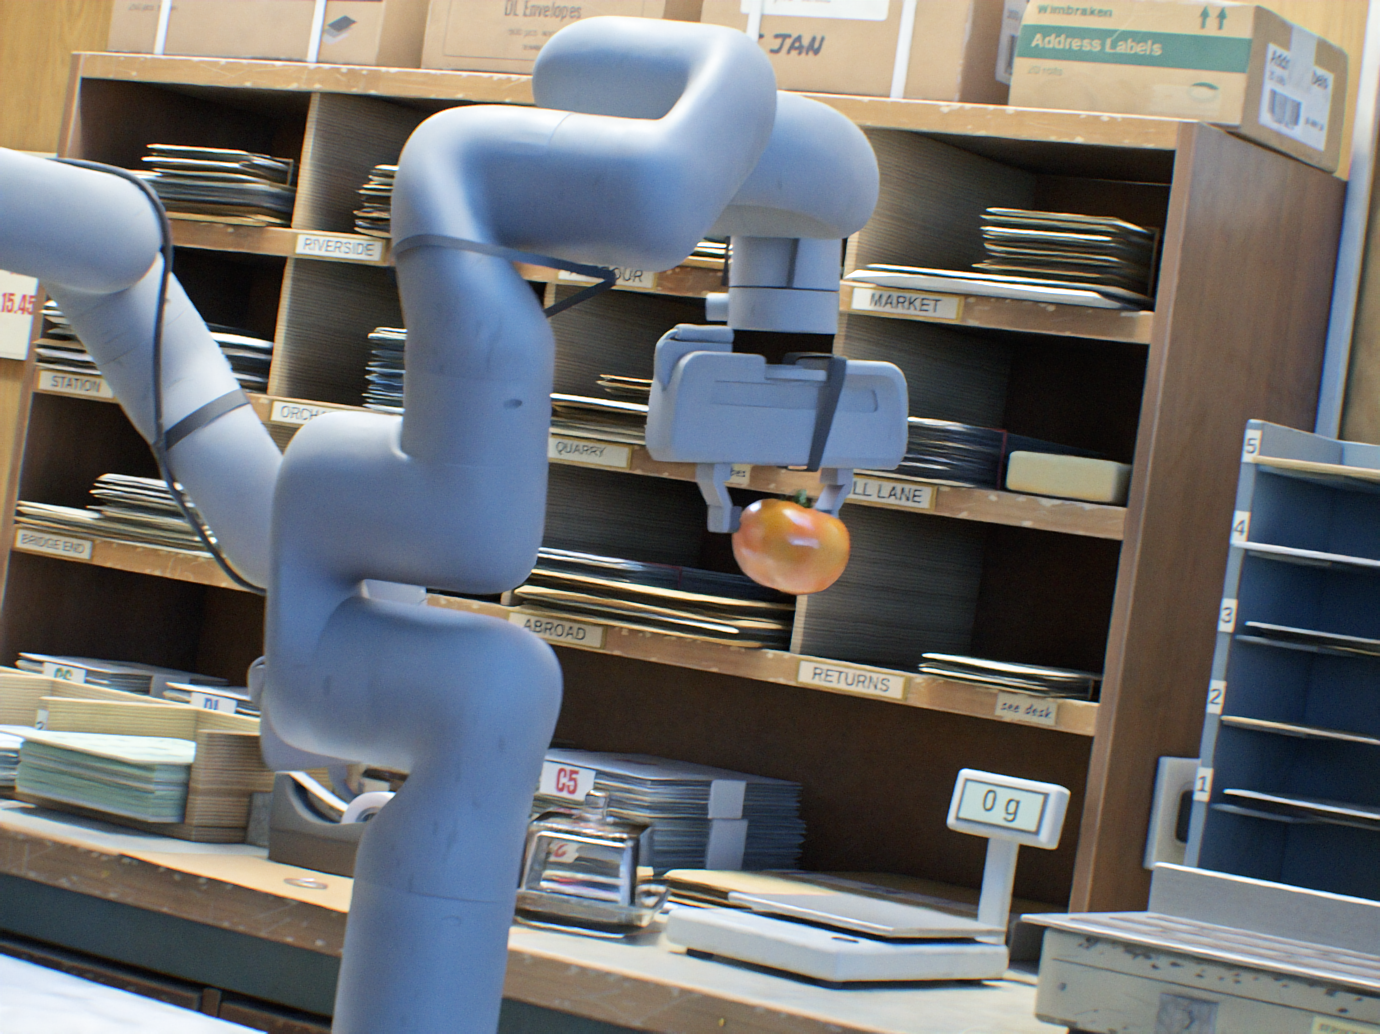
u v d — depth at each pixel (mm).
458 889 2084
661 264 2078
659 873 2906
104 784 2782
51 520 3240
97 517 3211
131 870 2624
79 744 2788
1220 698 2496
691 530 3183
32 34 3732
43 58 3720
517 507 2075
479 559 2073
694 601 2828
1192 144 2655
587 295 2094
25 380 3291
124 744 2849
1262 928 2425
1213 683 2500
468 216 2071
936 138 2892
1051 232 2704
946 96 2802
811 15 2875
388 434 2095
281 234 3136
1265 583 2528
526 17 3036
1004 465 2781
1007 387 3041
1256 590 2517
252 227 3155
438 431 2061
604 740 3238
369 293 3228
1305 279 2834
